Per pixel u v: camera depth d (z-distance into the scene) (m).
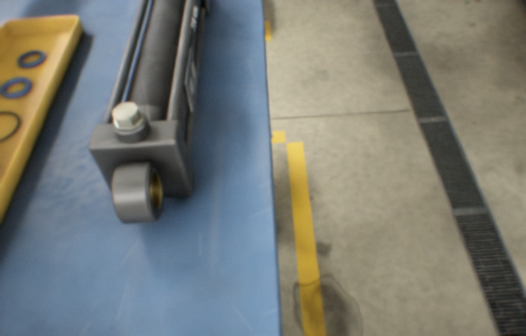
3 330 0.324
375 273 1.495
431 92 2.095
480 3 2.600
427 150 1.853
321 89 2.139
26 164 0.427
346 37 2.421
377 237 1.586
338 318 1.395
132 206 0.335
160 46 0.443
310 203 1.696
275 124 1.990
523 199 1.671
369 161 1.825
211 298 0.334
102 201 0.398
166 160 0.358
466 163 1.798
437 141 1.893
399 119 1.981
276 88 2.156
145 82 0.406
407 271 1.495
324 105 2.062
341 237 1.592
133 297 0.337
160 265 0.354
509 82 2.121
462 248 1.544
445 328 1.365
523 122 1.940
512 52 2.276
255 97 0.485
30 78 0.518
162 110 0.387
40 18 0.571
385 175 1.773
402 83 2.146
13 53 0.553
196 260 0.356
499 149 1.841
